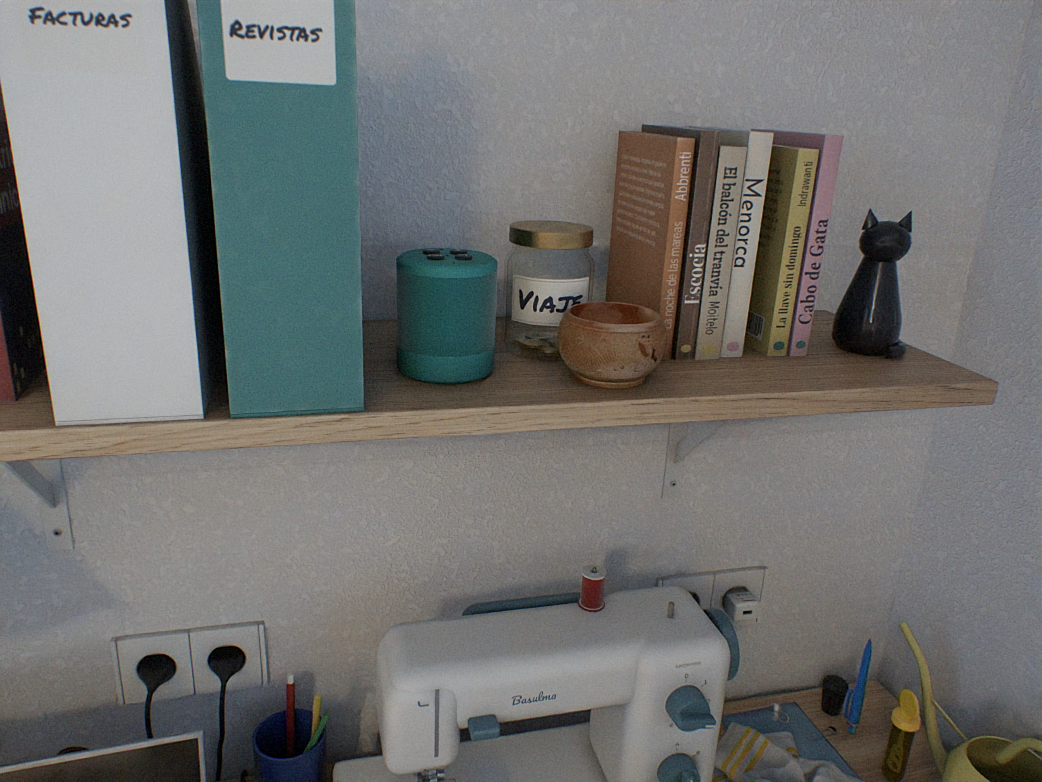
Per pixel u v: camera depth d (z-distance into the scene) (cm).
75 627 85.2
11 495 79.1
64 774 67.5
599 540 98.3
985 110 91.9
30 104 47.1
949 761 87.7
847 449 103.2
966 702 102.4
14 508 79.6
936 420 105.1
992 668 98.2
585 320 63.7
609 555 99.4
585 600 81.2
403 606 94.4
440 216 80.5
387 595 93.4
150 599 86.3
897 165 91.5
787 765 94.2
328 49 50.0
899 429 104.2
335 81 50.7
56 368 52.2
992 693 98.4
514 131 79.6
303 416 57.0
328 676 95.0
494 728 71.9
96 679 87.8
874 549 110.1
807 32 83.7
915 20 86.2
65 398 53.0
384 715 71.7
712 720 75.1
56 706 87.7
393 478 88.7
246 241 52.4
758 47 82.9
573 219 84.1
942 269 97.7
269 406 56.4
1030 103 89.8
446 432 60.0
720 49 82.0
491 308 64.6
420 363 63.9
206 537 85.6
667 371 70.3
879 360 76.4
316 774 86.4
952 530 103.3
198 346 54.7
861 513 107.3
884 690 113.1
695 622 80.3
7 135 57.8
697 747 80.2
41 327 51.2
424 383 64.6
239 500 85.1
